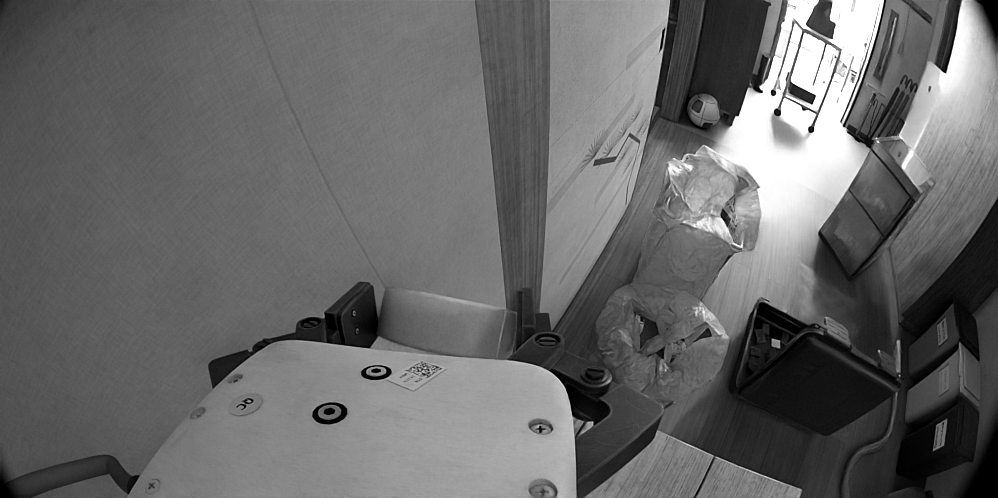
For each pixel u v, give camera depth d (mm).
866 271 1119
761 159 1719
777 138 1857
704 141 1843
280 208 156
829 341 563
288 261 172
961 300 442
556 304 1033
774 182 1587
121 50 59
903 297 862
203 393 141
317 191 172
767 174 1632
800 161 1696
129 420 94
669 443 314
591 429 85
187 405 131
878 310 966
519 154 346
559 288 965
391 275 257
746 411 902
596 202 910
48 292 53
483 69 241
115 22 51
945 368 393
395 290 159
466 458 58
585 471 70
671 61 1713
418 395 78
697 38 1585
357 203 200
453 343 145
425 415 70
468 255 347
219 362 104
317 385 77
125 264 90
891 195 783
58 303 58
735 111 1837
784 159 1713
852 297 1058
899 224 779
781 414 749
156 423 112
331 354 96
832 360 550
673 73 1759
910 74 1074
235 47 101
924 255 738
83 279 70
